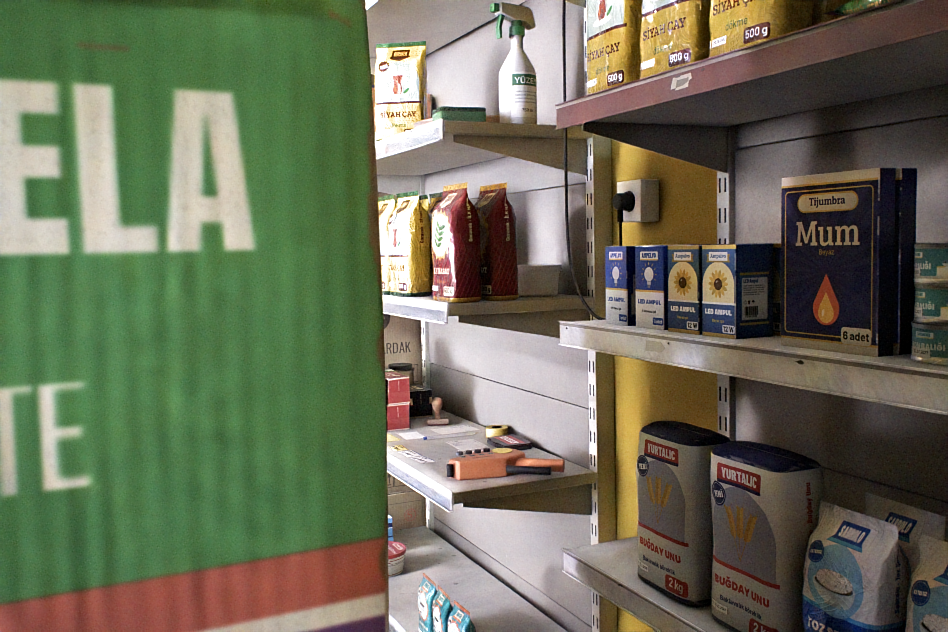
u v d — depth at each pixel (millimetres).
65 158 265
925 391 813
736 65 1012
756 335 1120
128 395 275
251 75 287
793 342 1017
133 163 273
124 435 275
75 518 270
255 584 294
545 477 1865
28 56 260
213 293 284
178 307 279
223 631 291
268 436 293
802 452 1385
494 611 2157
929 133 1160
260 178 289
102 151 269
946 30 777
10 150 259
